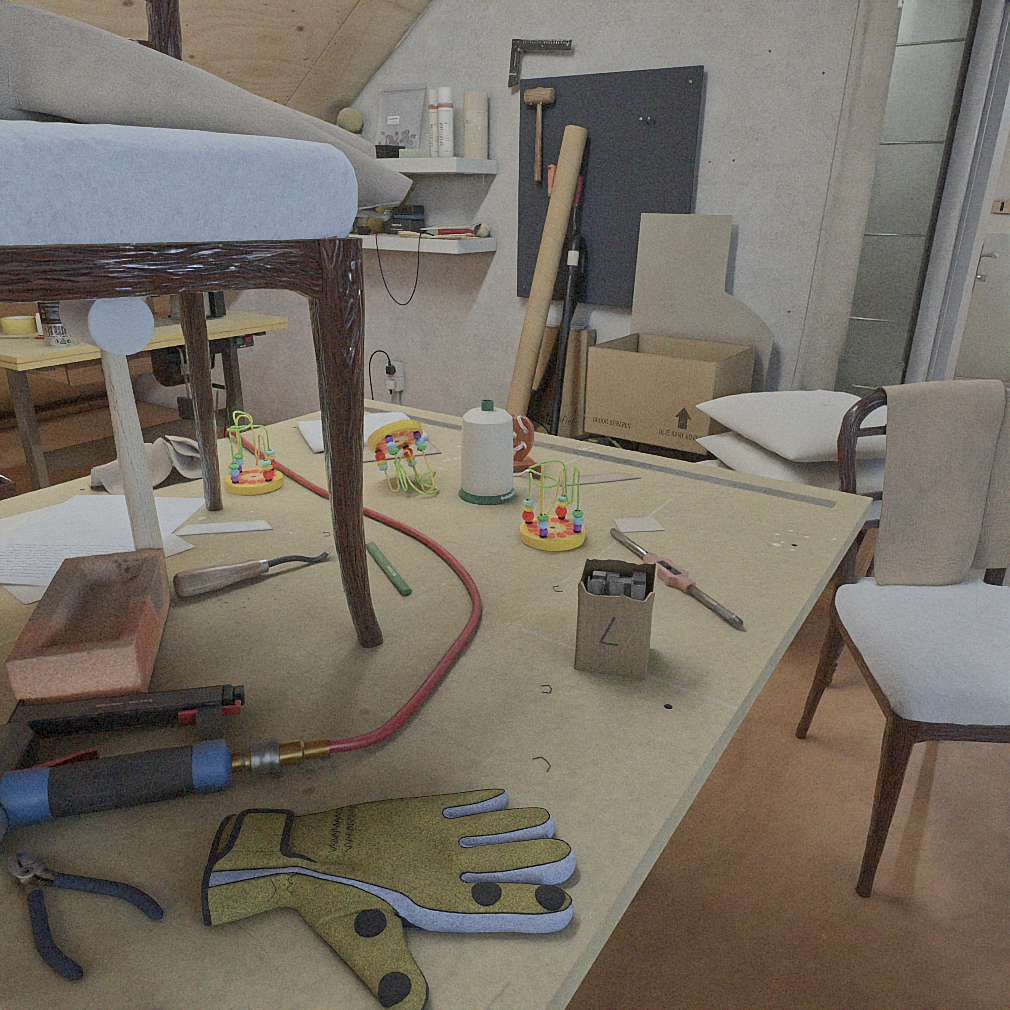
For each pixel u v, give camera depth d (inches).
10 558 39.23
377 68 127.27
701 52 100.06
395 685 29.57
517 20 112.33
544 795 24.24
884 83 90.22
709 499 48.19
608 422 102.53
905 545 66.21
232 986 18.29
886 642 57.42
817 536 43.09
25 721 25.33
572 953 19.19
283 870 20.40
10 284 21.36
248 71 112.28
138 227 22.45
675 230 106.63
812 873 61.08
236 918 19.77
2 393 165.05
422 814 22.55
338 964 18.84
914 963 53.98
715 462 93.06
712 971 53.25
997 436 63.87
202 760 23.58
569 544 40.95
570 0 107.29
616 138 107.57
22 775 22.39
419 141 127.71
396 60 125.52
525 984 18.42
